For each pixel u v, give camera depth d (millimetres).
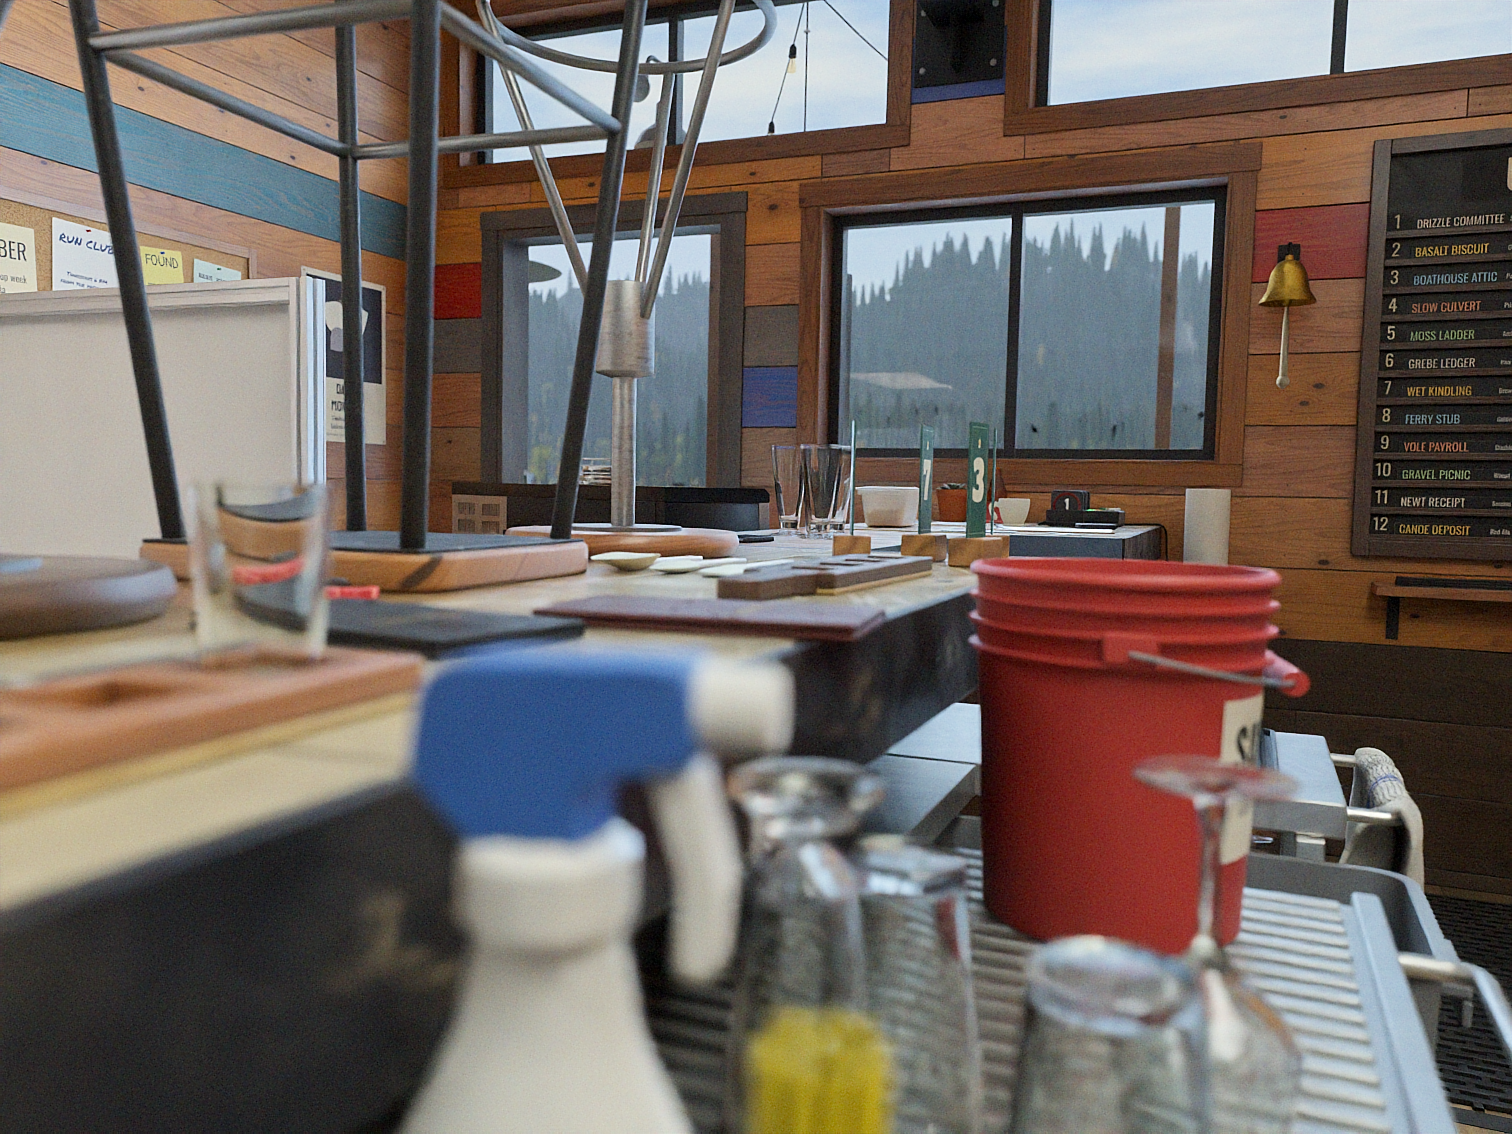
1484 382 3473
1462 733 3547
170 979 306
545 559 1222
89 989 285
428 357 1031
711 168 4385
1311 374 3654
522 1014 289
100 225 3534
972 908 943
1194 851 844
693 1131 610
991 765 913
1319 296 3636
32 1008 272
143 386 1129
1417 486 3530
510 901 281
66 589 731
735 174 4350
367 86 4572
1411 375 3523
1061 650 847
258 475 2212
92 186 3522
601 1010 291
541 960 290
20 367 2442
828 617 803
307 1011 352
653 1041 707
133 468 2334
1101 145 3858
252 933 331
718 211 4373
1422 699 3583
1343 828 1294
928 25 4046
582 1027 289
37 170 3366
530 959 290
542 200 4667
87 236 3495
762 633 780
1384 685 3619
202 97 1221
